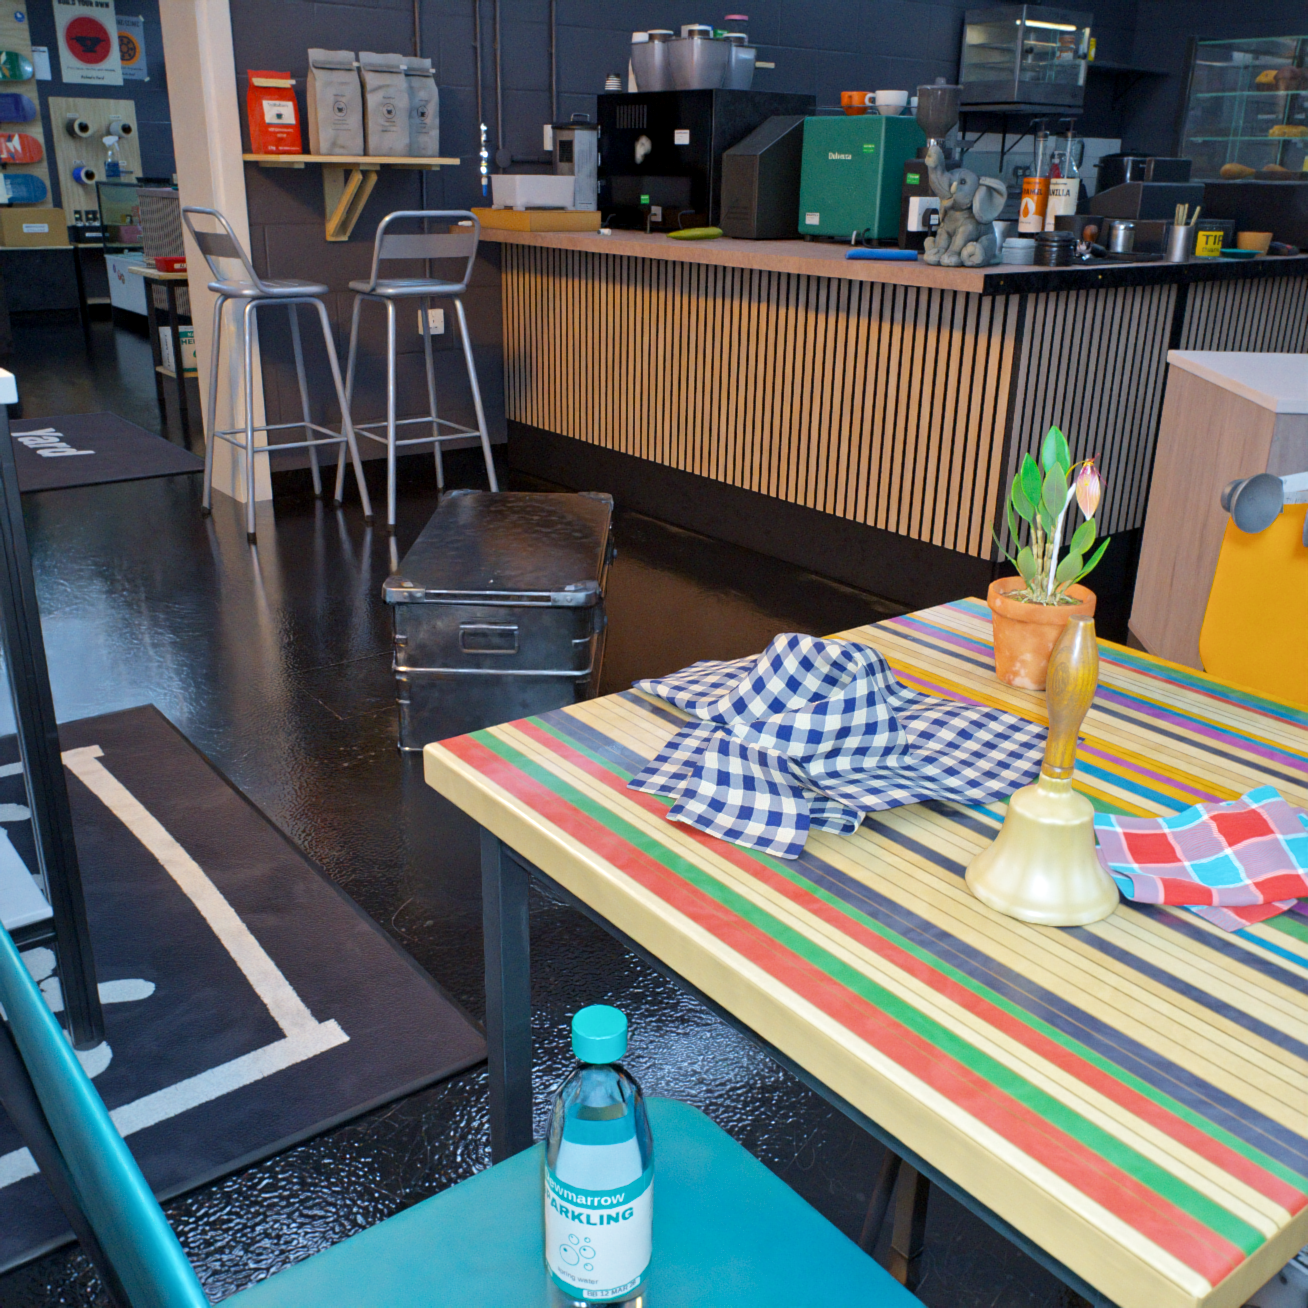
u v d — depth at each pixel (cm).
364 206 445.1
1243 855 73.1
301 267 437.8
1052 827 68.8
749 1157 93.2
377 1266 83.1
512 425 501.5
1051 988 63.5
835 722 81.9
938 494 338.7
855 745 84.0
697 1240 85.5
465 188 466.0
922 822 79.5
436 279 429.4
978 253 303.8
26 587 149.3
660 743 89.7
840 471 365.2
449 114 454.2
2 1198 146.5
